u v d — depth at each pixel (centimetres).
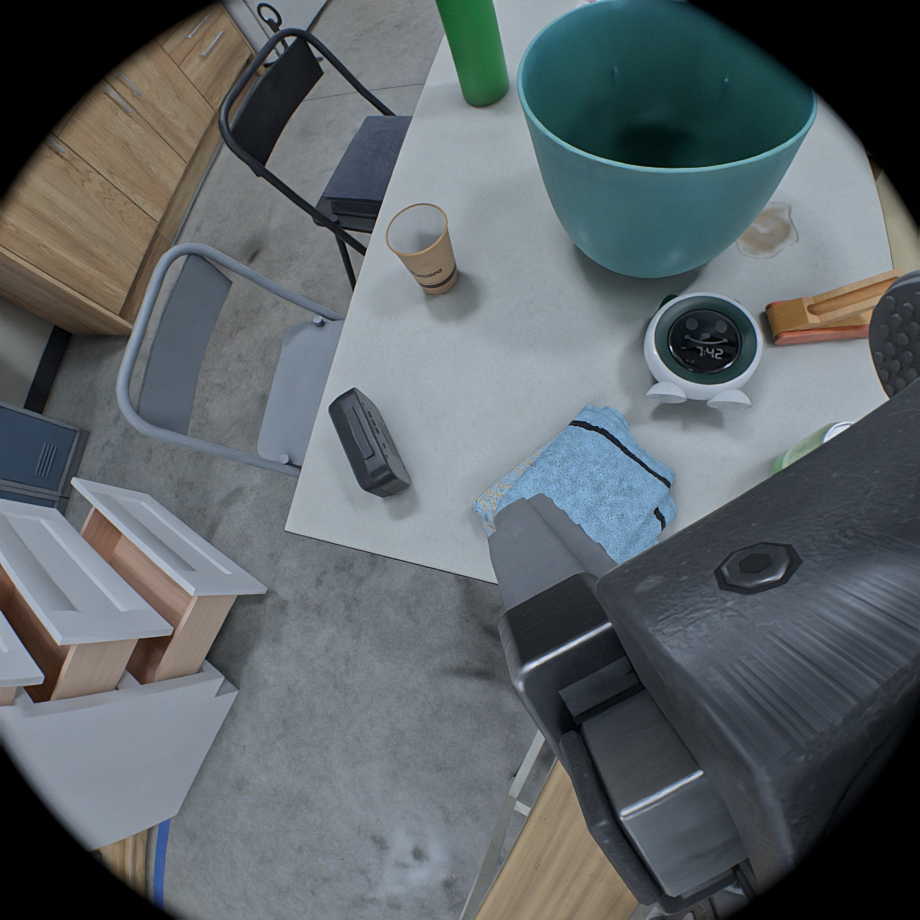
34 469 163.4
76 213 147.9
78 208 148.1
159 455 170.9
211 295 90.6
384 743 125.3
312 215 107.1
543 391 58.8
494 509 52.7
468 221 67.9
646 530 48.3
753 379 52.3
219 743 138.2
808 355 51.1
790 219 55.0
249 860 126.9
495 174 68.7
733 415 52.0
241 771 134.2
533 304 61.9
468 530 57.3
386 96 185.0
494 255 65.3
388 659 130.5
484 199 68.1
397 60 189.9
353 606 136.8
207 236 193.2
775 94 41.0
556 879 45.7
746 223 44.2
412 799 119.8
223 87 192.9
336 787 125.8
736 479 50.5
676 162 58.8
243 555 150.8
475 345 62.8
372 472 53.6
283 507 150.8
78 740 87.9
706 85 48.5
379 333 67.4
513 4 78.4
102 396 188.5
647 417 54.7
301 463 99.4
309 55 99.3
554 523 6.6
